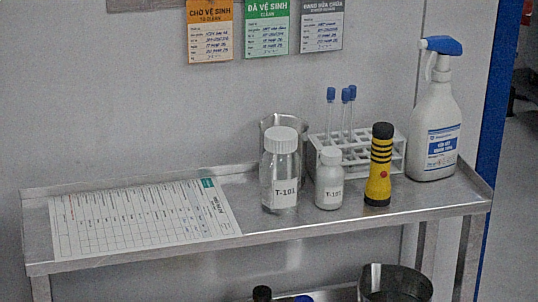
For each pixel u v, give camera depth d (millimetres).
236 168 1636
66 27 1484
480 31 1697
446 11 1658
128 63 1542
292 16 1581
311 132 1703
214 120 1636
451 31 1681
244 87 1621
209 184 1605
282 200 1495
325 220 1507
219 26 1538
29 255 1406
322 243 1833
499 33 1708
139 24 1514
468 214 1572
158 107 1595
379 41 1650
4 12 1446
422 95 1730
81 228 1474
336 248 1849
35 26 1469
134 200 1554
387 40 1654
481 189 1601
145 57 1545
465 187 1609
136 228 1476
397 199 1569
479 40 1706
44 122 1551
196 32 1532
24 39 1475
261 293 1694
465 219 1604
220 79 1601
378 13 1623
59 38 1489
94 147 1598
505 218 3955
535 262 3664
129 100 1574
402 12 1635
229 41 1556
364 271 1787
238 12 1551
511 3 1684
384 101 1713
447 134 1589
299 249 1825
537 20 4459
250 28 1555
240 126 1656
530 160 4425
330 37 1603
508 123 4783
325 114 1692
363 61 1661
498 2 1680
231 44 1559
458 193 1590
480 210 1575
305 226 1492
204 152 1662
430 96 1568
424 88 1724
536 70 4538
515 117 4848
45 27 1475
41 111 1541
